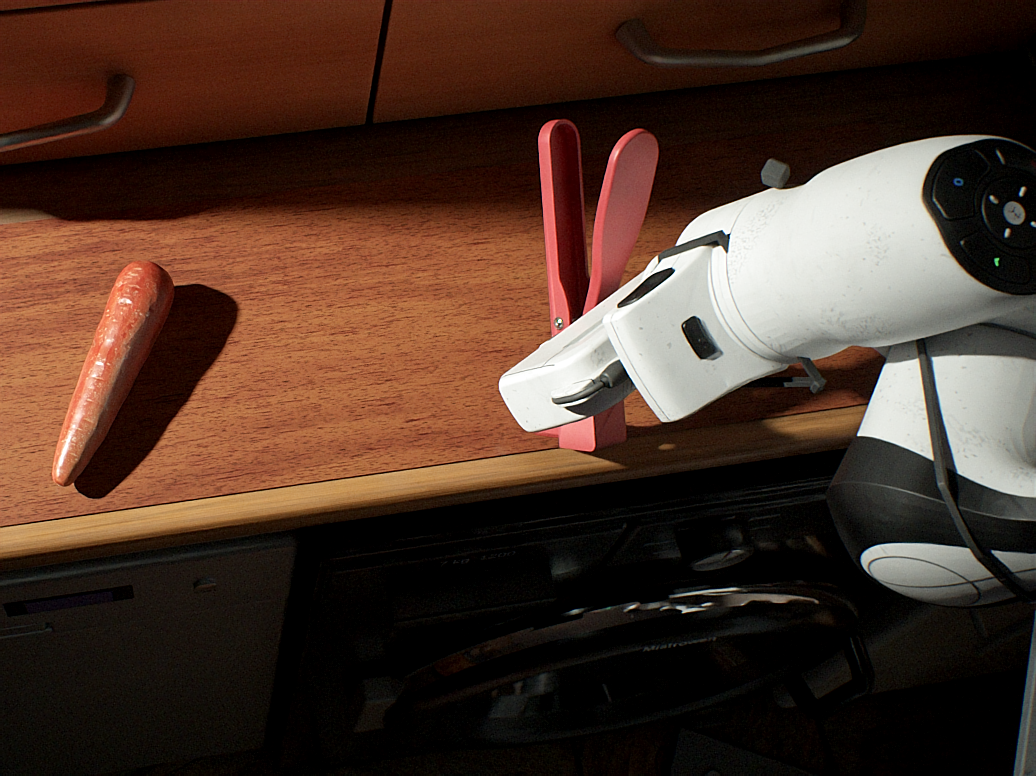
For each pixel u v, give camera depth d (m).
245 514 0.923
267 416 0.949
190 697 1.378
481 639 1.209
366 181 1.028
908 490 0.646
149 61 0.936
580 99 1.060
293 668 1.310
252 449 0.939
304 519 0.934
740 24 1.010
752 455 0.971
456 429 0.953
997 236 0.608
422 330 0.981
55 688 1.262
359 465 0.938
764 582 1.195
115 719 1.407
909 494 0.645
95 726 1.420
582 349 0.769
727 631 1.191
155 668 1.259
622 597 1.175
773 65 1.063
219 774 1.750
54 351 0.960
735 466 1.019
